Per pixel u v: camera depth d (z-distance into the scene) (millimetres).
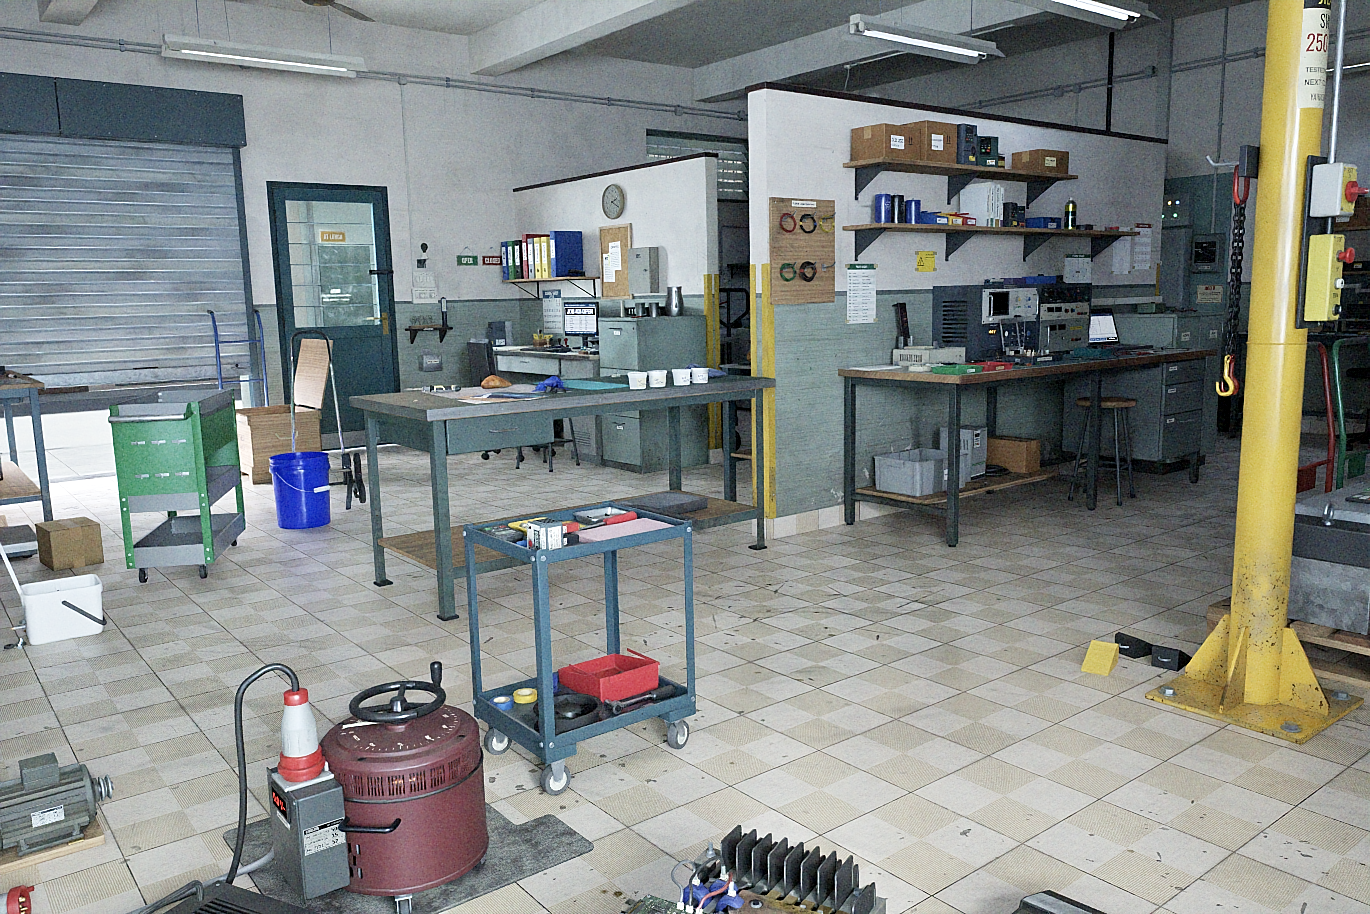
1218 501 5674
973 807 2394
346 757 1968
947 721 2873
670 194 7332
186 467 4449
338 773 1961
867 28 5808
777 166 4801
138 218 7190
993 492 6065
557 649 3533
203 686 3265
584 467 7286
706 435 7280
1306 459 6939
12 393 5426
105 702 3151
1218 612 3355
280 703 3112
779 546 4894
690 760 2668
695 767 2628
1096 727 2811
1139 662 3287
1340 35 2596
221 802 2501
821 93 4905
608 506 2910
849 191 5109
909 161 4970
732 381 4589
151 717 3028
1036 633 3584
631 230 7739
